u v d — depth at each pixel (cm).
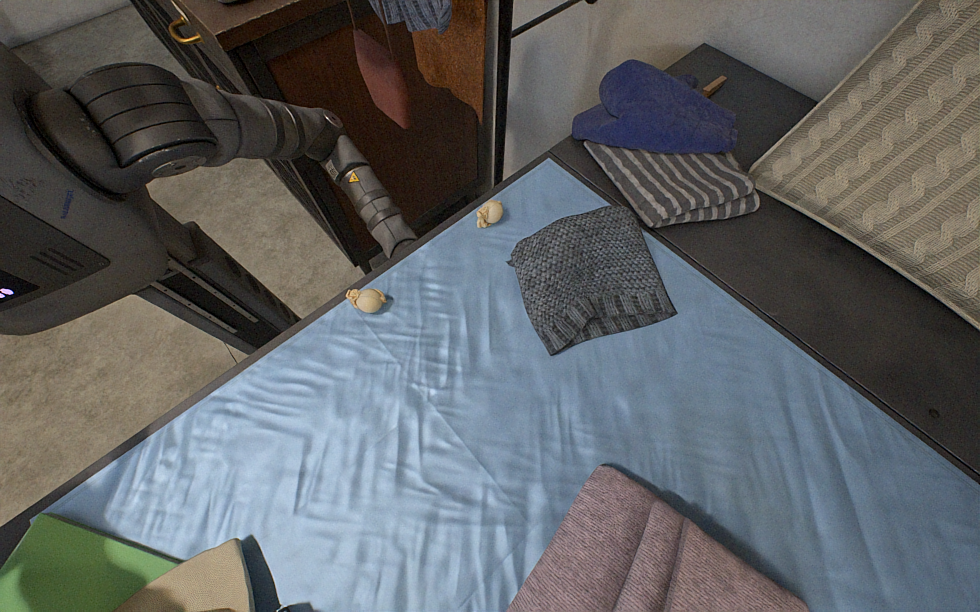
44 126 32.3
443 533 36.0
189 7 69.8
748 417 40.6
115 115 33.9
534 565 34.9
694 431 40.0
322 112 59.2
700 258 49.4
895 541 35.6
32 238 35.6
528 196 53.9
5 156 31.0
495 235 51.0
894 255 46.7
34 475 129.9
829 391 41.7
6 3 223.1
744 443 39.4
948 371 42.8
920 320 45.5
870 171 44.7
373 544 35.6
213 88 41.5
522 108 120.0
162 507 37.0
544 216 52.3
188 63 151.8
